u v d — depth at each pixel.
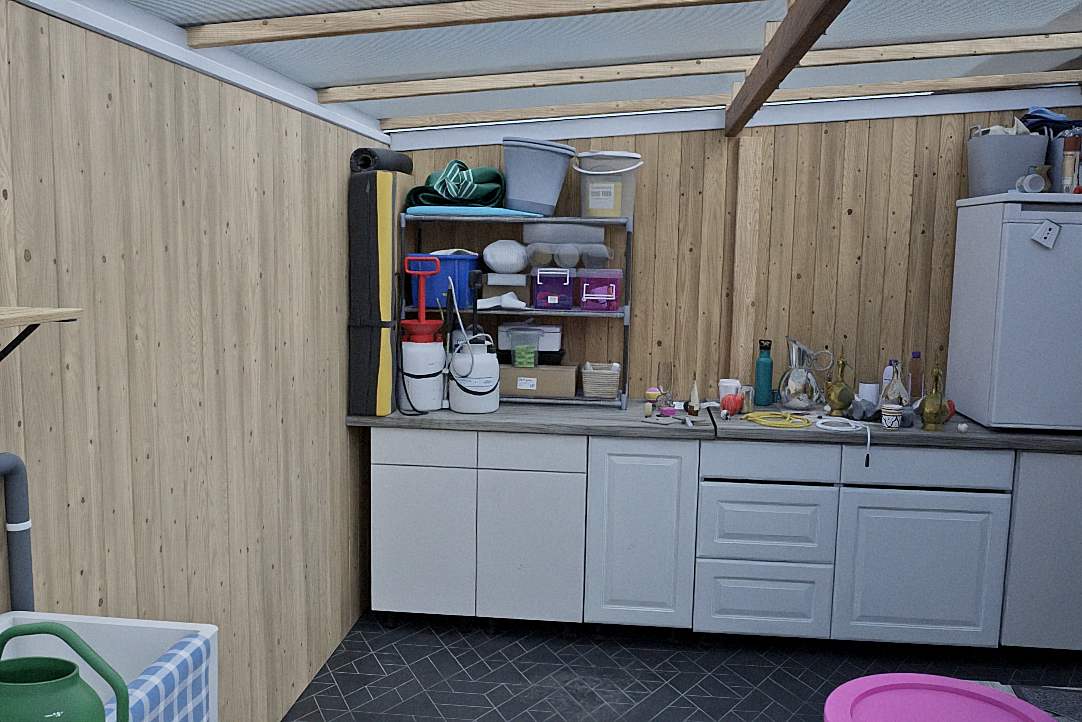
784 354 4.168
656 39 2.884
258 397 2.847
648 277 4.187
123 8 2.093
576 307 4.119
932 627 3.600
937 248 4.050
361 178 3.579
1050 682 3.497
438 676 3.469
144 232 2.160
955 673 3.565
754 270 4.091
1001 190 3.734
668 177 4.126
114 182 2.030
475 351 3.788
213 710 1.641
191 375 2.413
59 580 1.877
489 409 3.792
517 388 3.998
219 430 2.588
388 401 3.703
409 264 4.167
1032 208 3.445
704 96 4.012
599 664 3.597
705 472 3.610
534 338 4.111
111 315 2.037
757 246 4.081
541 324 4.264
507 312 3.929
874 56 3.160
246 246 2.725
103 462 2.024
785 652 3.733
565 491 3.674
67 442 1.893
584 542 3.713
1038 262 3.426
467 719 3.159
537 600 3.738
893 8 2.641
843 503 3.572
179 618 2.388
